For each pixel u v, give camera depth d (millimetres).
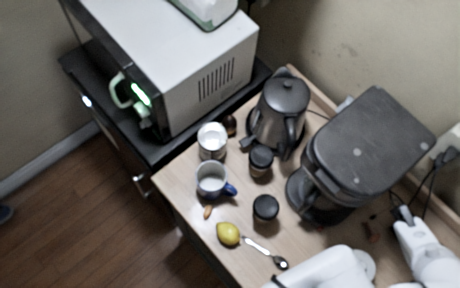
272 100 882
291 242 951
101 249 1738
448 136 816
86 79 1130
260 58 1298
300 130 998
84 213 1800
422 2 712
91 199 1830
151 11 924
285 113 874
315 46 1032
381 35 834
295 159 1046
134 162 1236
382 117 765
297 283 631
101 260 1718
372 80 943
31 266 1689
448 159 809
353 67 966
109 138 1428
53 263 1700
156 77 847
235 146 1050
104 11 915
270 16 1106
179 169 1012
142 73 852
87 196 1835
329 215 947
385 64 877
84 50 1146
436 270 564
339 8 880
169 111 920
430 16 717
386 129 754
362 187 700
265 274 916
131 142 1060
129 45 878
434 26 723
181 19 920
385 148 736
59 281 1671
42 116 1612
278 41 1153
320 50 1026
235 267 918
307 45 1056
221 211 972
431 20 720
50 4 1249
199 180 987
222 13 878
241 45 929
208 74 920
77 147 1935
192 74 865
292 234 960
